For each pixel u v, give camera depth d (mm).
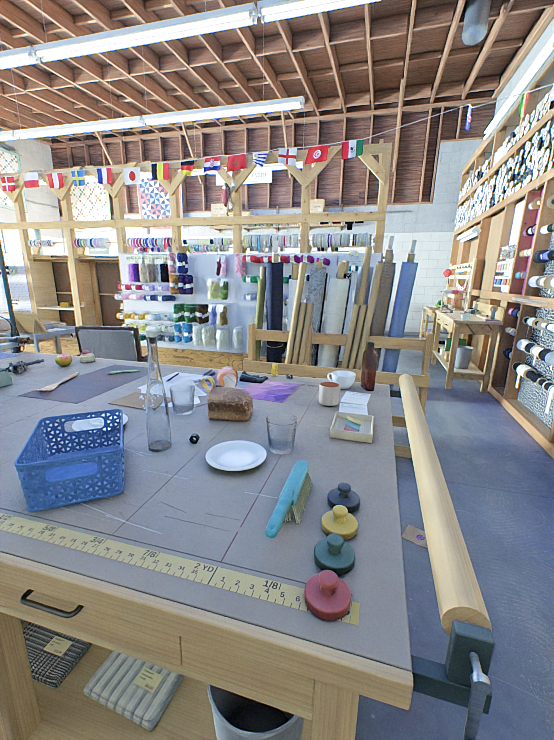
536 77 3906
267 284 2944
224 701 929
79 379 1681
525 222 3960
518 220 4373
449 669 454
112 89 7569
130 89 7415
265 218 4089
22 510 753
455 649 444
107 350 3223
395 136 8082
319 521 731
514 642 1411
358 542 675
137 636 658
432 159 7993
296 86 7392
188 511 756
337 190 8685
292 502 704
